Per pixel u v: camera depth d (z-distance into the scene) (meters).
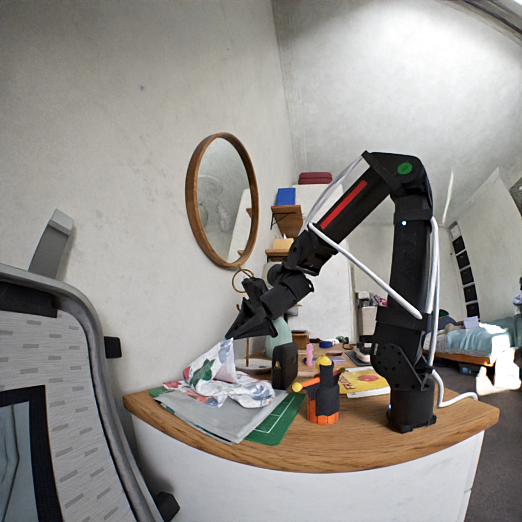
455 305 3.136
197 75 0.257
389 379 0.166
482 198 2.480
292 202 1.185
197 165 0.336
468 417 0.112
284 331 0.644
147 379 0.191
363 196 0.289
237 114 0.537
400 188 0.226
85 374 0.063
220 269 0.522
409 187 0.227
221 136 0.439
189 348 0.336
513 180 1.797
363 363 0.505
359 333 2.991
